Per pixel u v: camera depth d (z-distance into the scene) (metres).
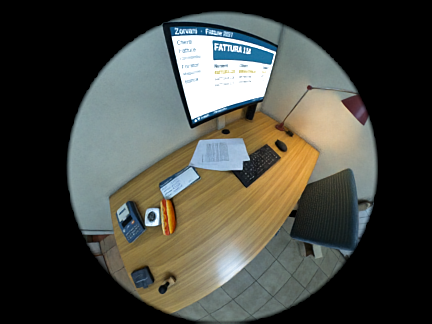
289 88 0.493
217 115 0.379
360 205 0.343
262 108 0.781
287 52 0.333
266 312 0.399
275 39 0.291
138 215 0.323
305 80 0.379
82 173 0.197
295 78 0.418
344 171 0.288
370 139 0.219
